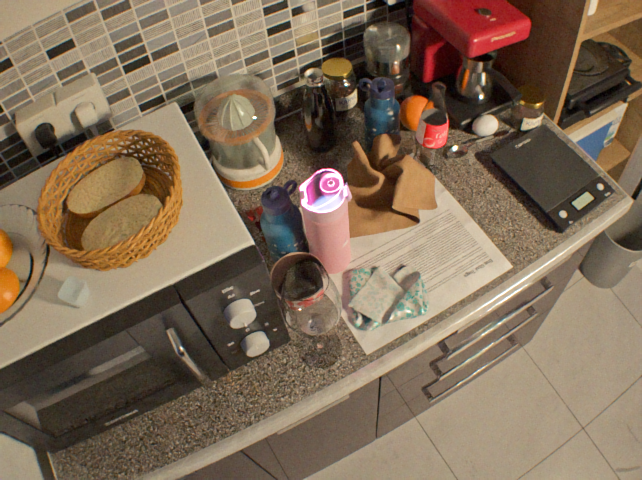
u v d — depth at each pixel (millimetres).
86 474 737
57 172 682
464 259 920
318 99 977
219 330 707
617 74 1180
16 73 783
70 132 886
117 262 626
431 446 1553
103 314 611
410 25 1175
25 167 926
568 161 999
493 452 1515
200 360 743
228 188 1061
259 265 641
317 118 1005
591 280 1808
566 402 1576
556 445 1495
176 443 768
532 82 1126
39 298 629
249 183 1026
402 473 1511
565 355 1675
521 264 903
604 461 1431
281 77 1108
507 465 1482
